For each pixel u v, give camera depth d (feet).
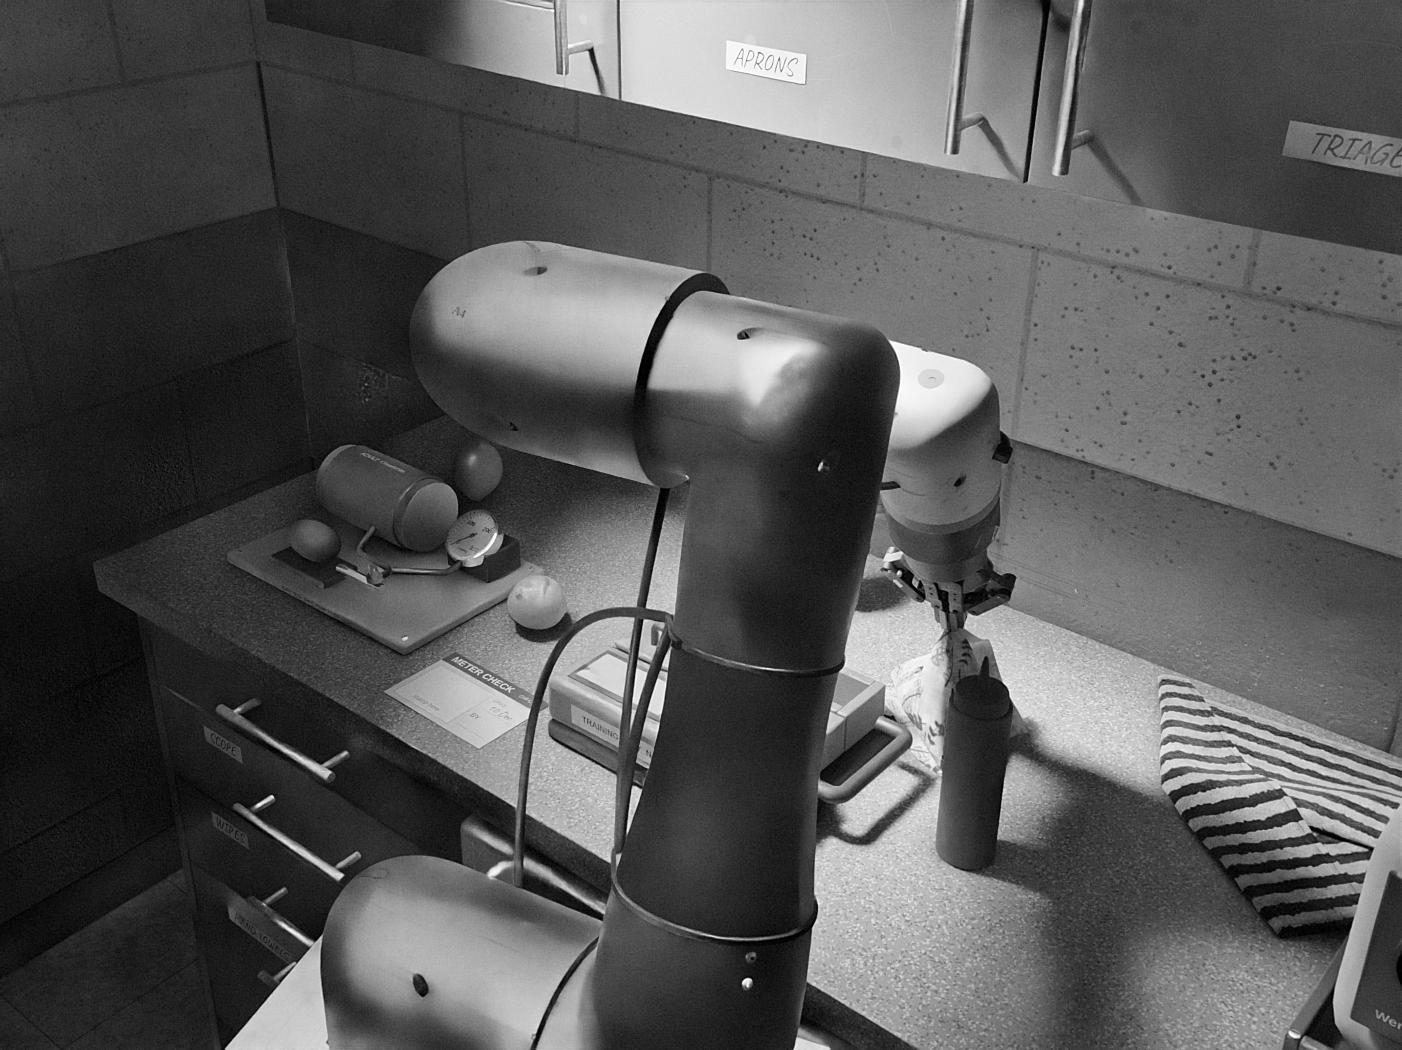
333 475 6.100
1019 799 4.809
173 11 7.262
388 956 3.051
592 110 6.342
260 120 7.791
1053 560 5.669
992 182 5.267
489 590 5.809
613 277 2.753
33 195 7.006
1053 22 3.770
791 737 2.716
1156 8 3.602
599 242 6.597
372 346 7.939
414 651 5.521
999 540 5.803
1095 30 3.711
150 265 7.553
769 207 5.925
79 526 7.694
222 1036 7.375
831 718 4.820
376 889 3.153
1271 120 3.526
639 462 2.731
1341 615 5.032
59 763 8.046
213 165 7.658
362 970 3.059
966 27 3.770
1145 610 5.495
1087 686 5.356
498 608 5.782
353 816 5.742
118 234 7.375
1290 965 4.218
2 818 7.893
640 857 2.803
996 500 4.235
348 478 6.054
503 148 6.771
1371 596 4.944
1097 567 5.557
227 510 6.460
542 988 2.937
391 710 5.203
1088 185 3.860
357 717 5.192
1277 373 4.873
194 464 8.113
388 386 7.987
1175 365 5.079
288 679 5.407
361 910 3.122
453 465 6.428
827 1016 4.130
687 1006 2.745
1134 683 5.376
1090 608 5.643
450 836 5.339
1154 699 5.293
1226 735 5.077
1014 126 3.932
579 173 6.525
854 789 4.586
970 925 4.322
